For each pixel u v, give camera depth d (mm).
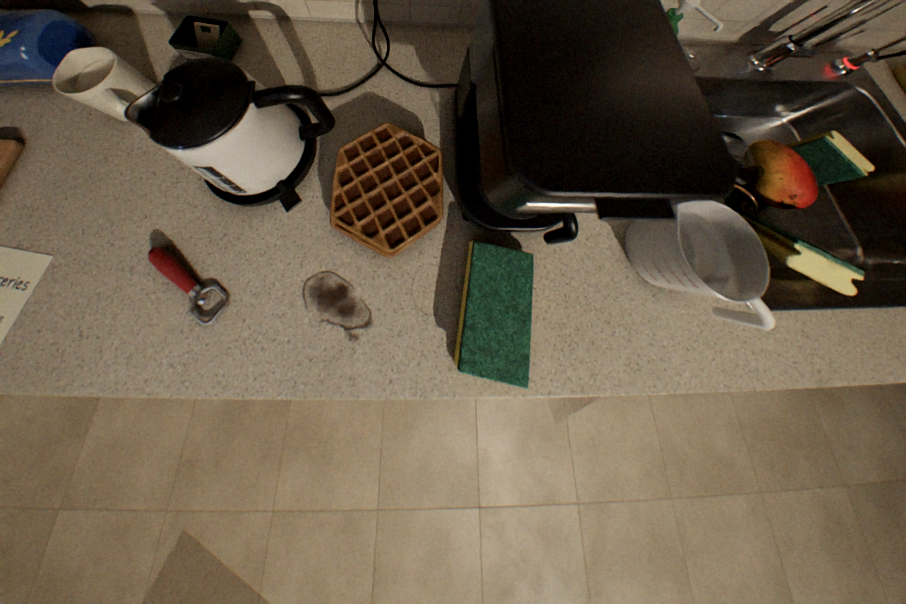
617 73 299
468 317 430
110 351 424
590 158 257
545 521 946
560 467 1006
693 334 469
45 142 556
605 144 264
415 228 481
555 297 484
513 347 417
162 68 640
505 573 891
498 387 429
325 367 430
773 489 997
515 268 462
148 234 496
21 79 567
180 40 627
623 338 463
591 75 297
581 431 1051
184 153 368
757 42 763
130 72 537
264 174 470
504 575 889
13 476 927
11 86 603
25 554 856
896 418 1096
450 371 435
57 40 571
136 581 847
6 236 482
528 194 261
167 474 952
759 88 735
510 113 273
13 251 473
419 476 981
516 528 936
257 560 880
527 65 298
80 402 1018
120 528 892
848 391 1131
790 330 476
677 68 306
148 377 414
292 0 672
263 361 429
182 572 860
